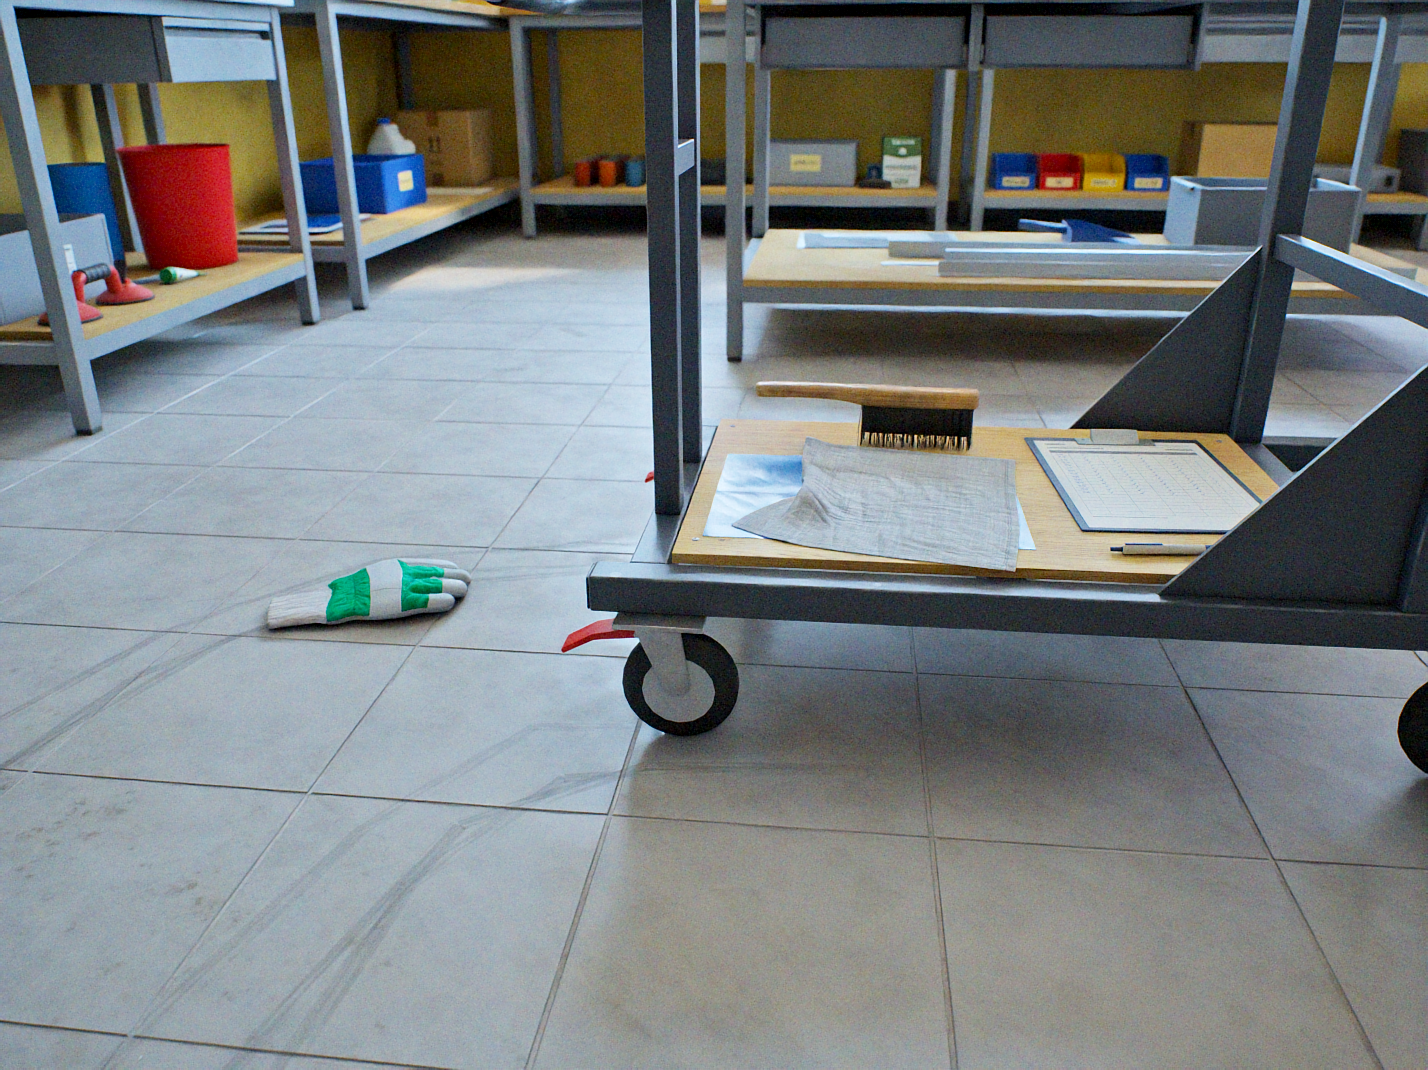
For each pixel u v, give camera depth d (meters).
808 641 1.396
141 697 1.280
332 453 2.083
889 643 1.390
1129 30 2.376
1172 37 2.371
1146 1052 0.811
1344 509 1.023
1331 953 0.899
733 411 2.316
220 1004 0.858
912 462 1.394
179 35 2.454
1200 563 1.060
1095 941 0.916
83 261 2.435
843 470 1.364
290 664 1.350
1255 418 1.491
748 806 1.087
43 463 2.043
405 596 1.448
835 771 1.139
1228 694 1.271
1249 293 1.447
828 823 1.062
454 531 1.731
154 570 1.603
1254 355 1.460
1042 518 1.228
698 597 1.119
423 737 1.201
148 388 2.515
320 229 3.392
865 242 3.105
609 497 1.862
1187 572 1.065
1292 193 1.378
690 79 1.260
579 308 3.299
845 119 4.898
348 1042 0.825
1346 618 1.046
